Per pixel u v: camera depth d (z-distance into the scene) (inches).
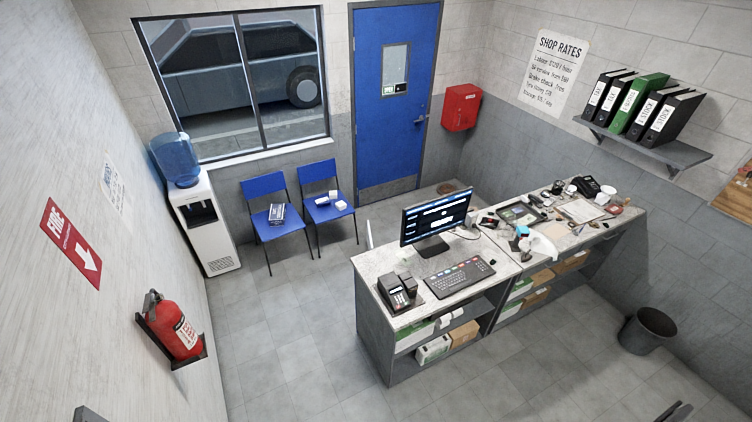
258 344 106.24
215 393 86.33
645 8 85.87
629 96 84.33
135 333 50.86
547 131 121.66
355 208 157.75
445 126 147.01
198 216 111.69
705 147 83.54
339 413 91.52
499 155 146.16
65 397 31.22
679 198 91.67
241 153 118.93
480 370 100.91
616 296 116.96
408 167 157.39
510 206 100.20
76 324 36.73
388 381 90.54
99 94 73.26
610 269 115.93
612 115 91.40
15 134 37.28
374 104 128.11
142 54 86.97
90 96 66.86
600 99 90.95
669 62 84.83
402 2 109.54
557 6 105.26
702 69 79.73
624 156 100.96
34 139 40.85
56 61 55.68
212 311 115.06
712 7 75.18
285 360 102.45
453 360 103.13
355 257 84.41
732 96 76.60
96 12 78.40
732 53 74.56
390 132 139.87
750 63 72.62
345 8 102.70
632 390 97.09
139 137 98.02
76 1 75.85
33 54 48.20
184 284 92.49
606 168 106.80
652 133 82.39
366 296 84.41
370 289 77.03
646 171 96.89
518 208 99.72
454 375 99.68
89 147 57.43
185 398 63.03
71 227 42.29
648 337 98.50
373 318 84.76
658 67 87.13
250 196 121.92
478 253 85.99
